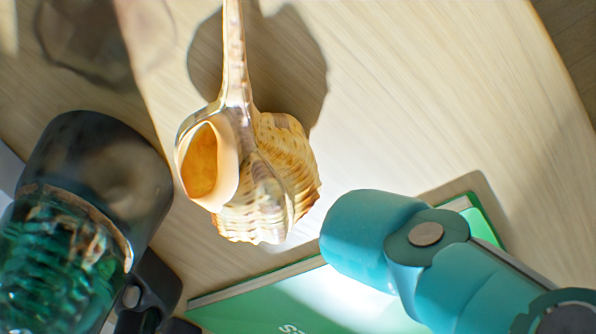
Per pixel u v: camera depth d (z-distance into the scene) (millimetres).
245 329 284
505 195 191
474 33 138
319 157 185
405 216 81
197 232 230
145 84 165
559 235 209
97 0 137
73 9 140
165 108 173
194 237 234
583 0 743
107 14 141
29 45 151
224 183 142
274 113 158
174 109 173
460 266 64
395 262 73
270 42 149
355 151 181
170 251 246
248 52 152
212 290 273
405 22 139
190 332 306
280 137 153
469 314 58
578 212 195
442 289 64
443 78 153
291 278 232
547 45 136
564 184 183
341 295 240
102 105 174
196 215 220
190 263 253
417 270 70
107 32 147
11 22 142
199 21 144
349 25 142
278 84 161
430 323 67
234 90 136
